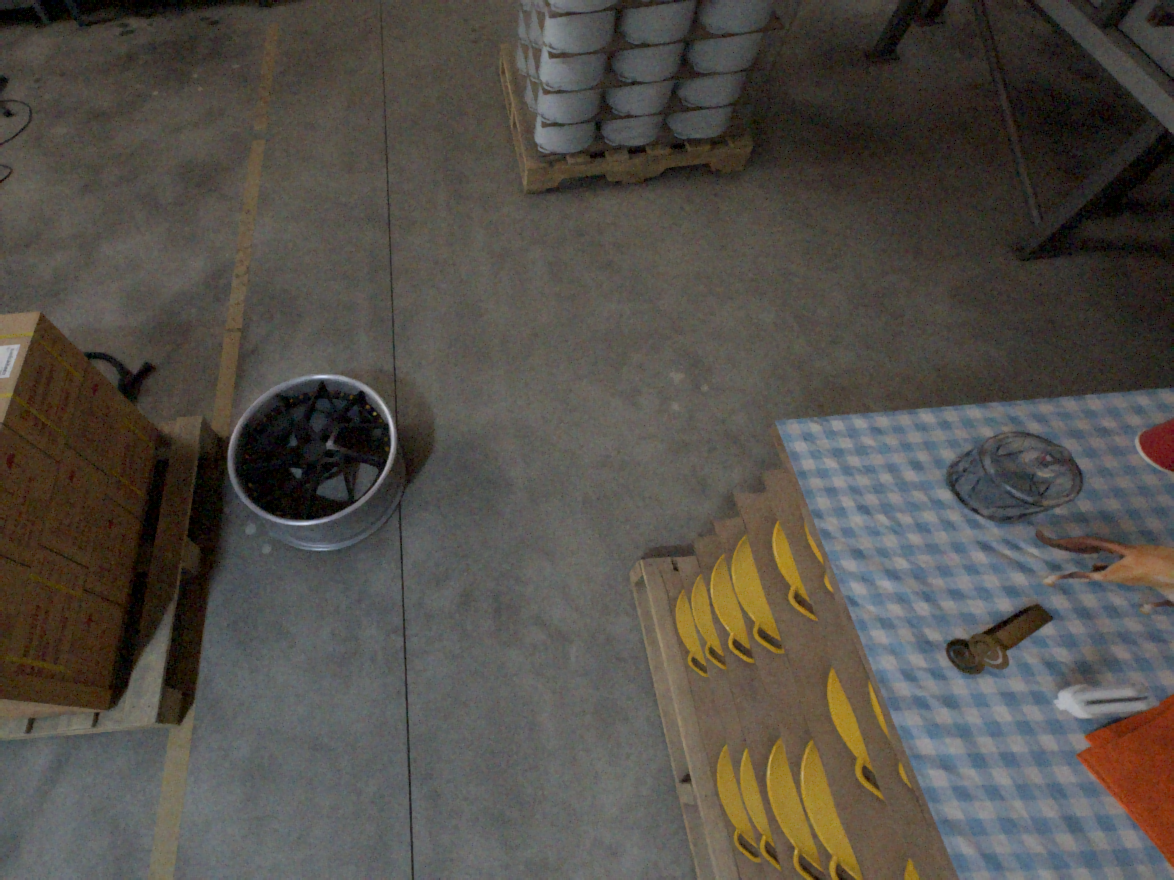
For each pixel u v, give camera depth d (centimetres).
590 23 207.4
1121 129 250.3
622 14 217.1
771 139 266.2
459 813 152.1
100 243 268.6
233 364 228.6
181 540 179.8
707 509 185.6
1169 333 202.4
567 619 173.1
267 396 190.2
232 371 227.0
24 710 150.8
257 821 154.9
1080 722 73.4
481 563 183.2
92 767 164.4
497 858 146.9
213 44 343.7
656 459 195.2
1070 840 68.2
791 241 236.2
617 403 206.7
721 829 134.6
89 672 152.3
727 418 200.4
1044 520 85.3
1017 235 228.0
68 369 154.6
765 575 107.9
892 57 284.8
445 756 158.6
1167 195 231.3
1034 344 204.6
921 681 76.7
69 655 145.4
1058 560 82.6
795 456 93.1
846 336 212.4
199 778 160.8
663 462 194.5
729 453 194.2
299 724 165.3
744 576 116.3
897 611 81.0
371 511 184.3
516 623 173.7
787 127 269.1
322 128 296.9
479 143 281.4
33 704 134.4
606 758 155.3
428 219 258.8
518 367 217.3
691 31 216.1
